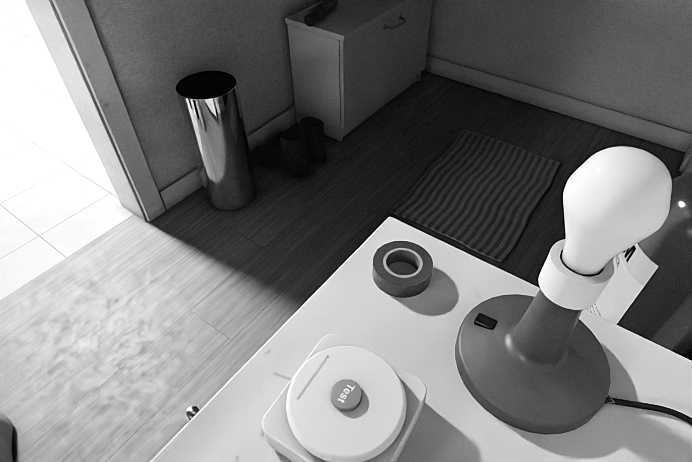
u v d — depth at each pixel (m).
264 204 1.841
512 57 2.306
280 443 0.340
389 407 0.343
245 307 1.492
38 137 2.176
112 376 1.325
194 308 1.490
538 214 1.796
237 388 0.402
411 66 2.359
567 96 2.253
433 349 0.428
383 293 0.473
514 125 2.237
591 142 2.136
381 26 1.978
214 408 0.389
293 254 1.653
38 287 1.551
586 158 2.049
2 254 1.656
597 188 0.261
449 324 0.447
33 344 1.399
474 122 2.257
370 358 0.372
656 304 0.591
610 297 0.655
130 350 1.384
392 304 0.464
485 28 2.303
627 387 0.402
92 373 1.332
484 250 1.649
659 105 2.043
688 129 2.029
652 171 0.252
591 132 2.193
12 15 3.236
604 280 0.308
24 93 2.467
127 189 1.683
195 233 1.728
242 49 1.802
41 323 1.451
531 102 2.368
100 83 1.390
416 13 2.173
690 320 0.583
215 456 0.362
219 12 1.645
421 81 2.549
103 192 1.895
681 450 0.365
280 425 0.348
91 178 1.959
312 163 2.023
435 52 2.542
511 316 0.422
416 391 0.367
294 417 0.338
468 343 0.411
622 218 0.257
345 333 0.440
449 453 0.363
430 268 0.472
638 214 0.254
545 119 2.274
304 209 1.820
